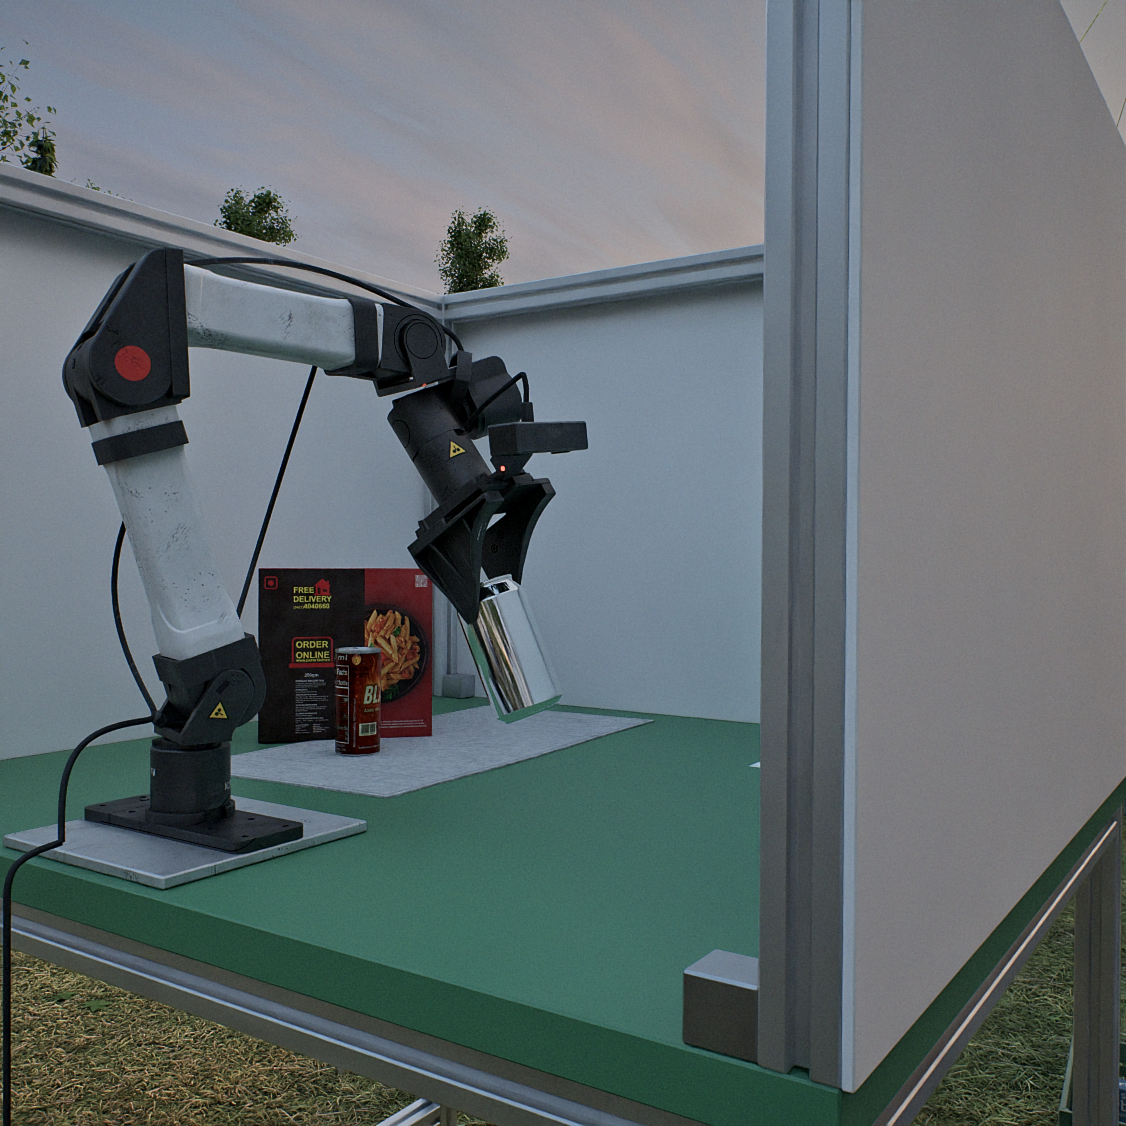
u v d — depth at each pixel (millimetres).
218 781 896
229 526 1512
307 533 1629
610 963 640
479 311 1773
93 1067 2409
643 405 1653
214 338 897
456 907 740
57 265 1301
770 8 504
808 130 504
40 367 1285
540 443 947
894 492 523
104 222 1306
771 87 504
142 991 781
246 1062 2445
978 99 644
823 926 493
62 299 1306
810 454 504
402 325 982
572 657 1726
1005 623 716
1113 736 1115
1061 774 883
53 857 845
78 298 1323
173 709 935
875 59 494
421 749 1322
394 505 1783
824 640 492
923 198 556
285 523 1594
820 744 493
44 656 1293
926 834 573
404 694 1407
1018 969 834
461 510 1002
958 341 614
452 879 803
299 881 796
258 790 1100
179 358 855
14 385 1259
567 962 641
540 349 1756
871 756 500
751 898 763
